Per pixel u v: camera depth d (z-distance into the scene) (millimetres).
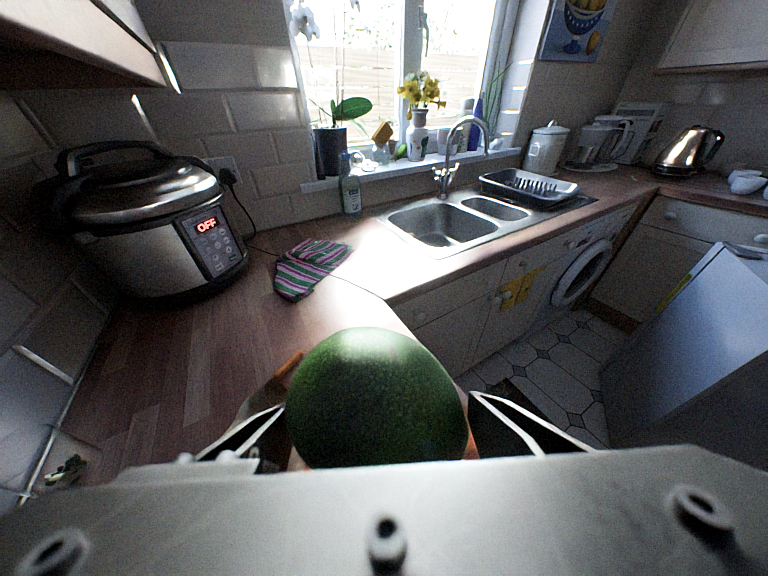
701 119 1361
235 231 647
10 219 414
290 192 893
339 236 863
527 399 1258
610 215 1127
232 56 640
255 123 737
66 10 183
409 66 1013
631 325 1551
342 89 861
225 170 736
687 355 838
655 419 886
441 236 1168
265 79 696
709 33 1096
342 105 885
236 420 350
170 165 506
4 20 118
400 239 830
